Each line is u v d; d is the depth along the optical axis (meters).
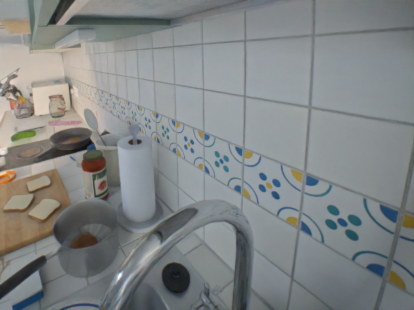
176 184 0.583
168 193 0.627
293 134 0.298
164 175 0.641
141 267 0.168
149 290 0.414
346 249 0.248
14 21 0.826
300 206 0.298
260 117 0.342
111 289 0.167
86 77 1.365
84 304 0.357
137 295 0.422
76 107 1.805
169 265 0.439
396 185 0.204
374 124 0.218
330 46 0.248
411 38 0.187
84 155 0.664
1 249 0.487
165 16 0.415
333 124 0.254
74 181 0.799
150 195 0.570
